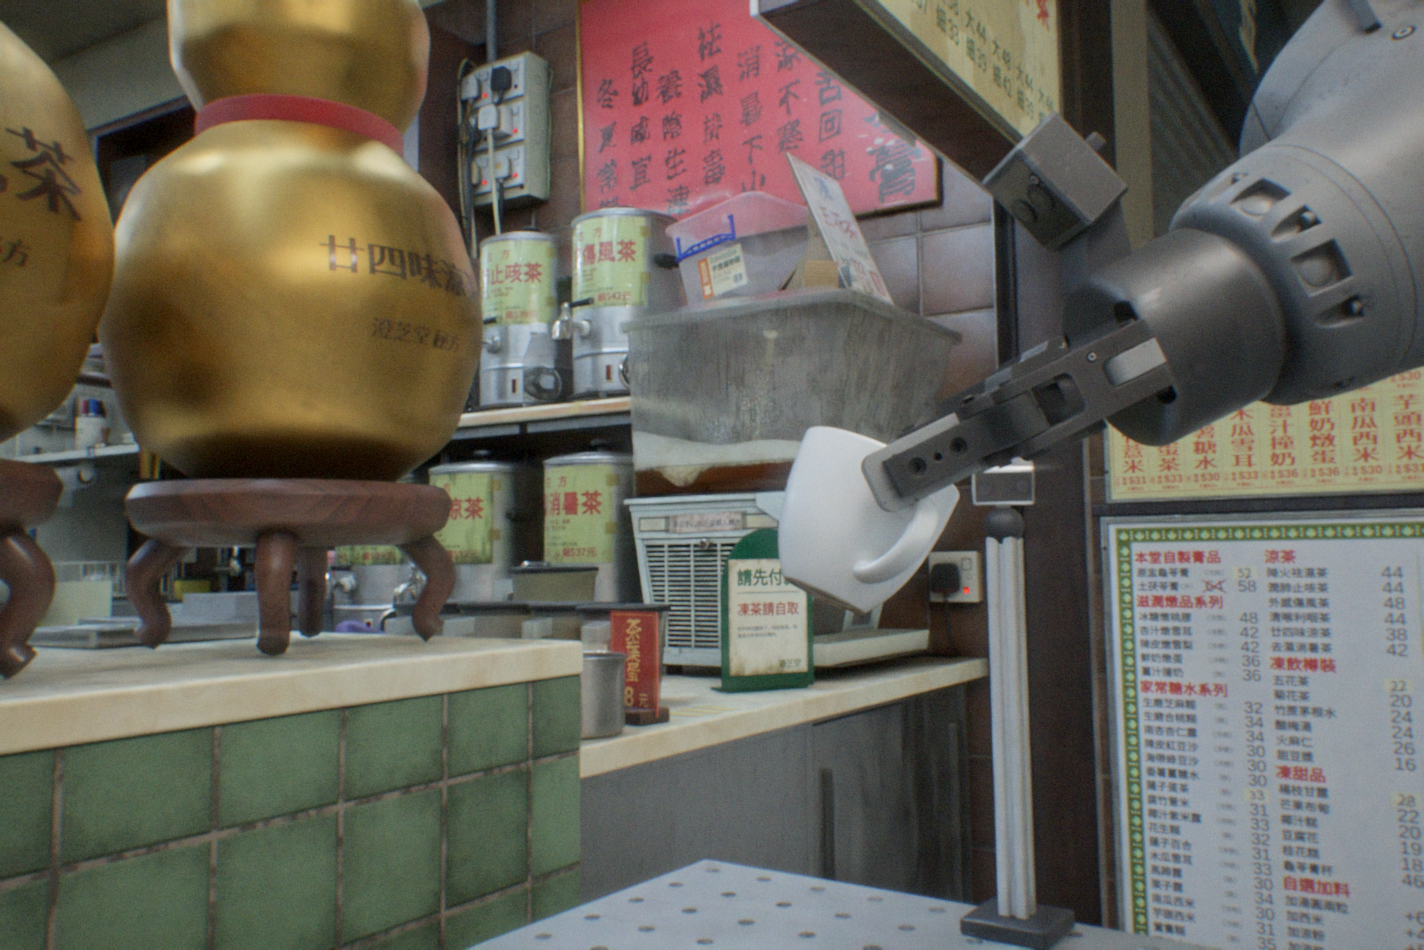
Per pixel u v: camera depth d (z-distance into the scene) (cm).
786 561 43.9
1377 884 161.9
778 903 88.3
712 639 172.2
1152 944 78.3
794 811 147.5
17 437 309.3
